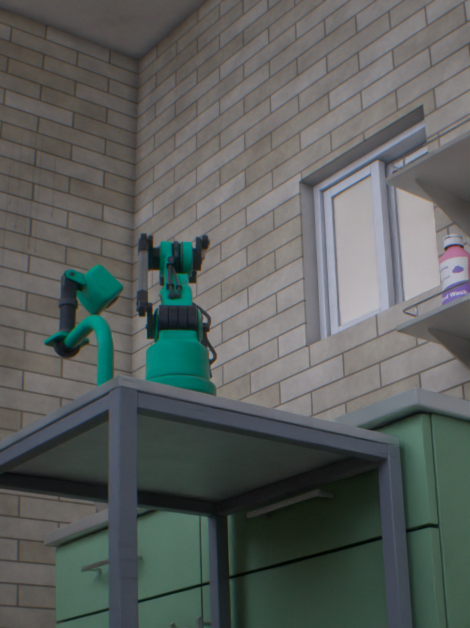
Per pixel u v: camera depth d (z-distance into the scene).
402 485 1.572
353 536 1.635
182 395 1.318
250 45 2.971
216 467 1.624
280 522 1.769
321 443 1.464
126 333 3.206
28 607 2.795
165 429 1.428
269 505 1.734
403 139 2.498
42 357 2.992
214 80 3.088
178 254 1.721
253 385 2.720
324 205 2.704
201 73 3.151
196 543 1.941
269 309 2.714
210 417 1.342
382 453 1.542
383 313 2.394
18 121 3.102
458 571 1.536
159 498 1.757
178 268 1.732
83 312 3.118
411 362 2.307
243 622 1.808
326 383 2.508
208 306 2.926
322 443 1.465
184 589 1.967
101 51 3.376
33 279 3.026
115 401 1.258
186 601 1.941
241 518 1.850
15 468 1.565
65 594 2.286
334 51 2.669
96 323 1.721
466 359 2.109
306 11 2.790
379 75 2.521
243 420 1.378
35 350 2.982
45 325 3.021
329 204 2.689
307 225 2.684
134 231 3.305
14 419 2.891
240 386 2.761
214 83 3.085
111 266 3.222
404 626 1.491
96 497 1.675
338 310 2.612
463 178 2.146
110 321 3.176
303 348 2.589
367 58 2.564
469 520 1.577
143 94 3.411
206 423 1.343
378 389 2.373
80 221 3.180
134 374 3.174
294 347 2.616
